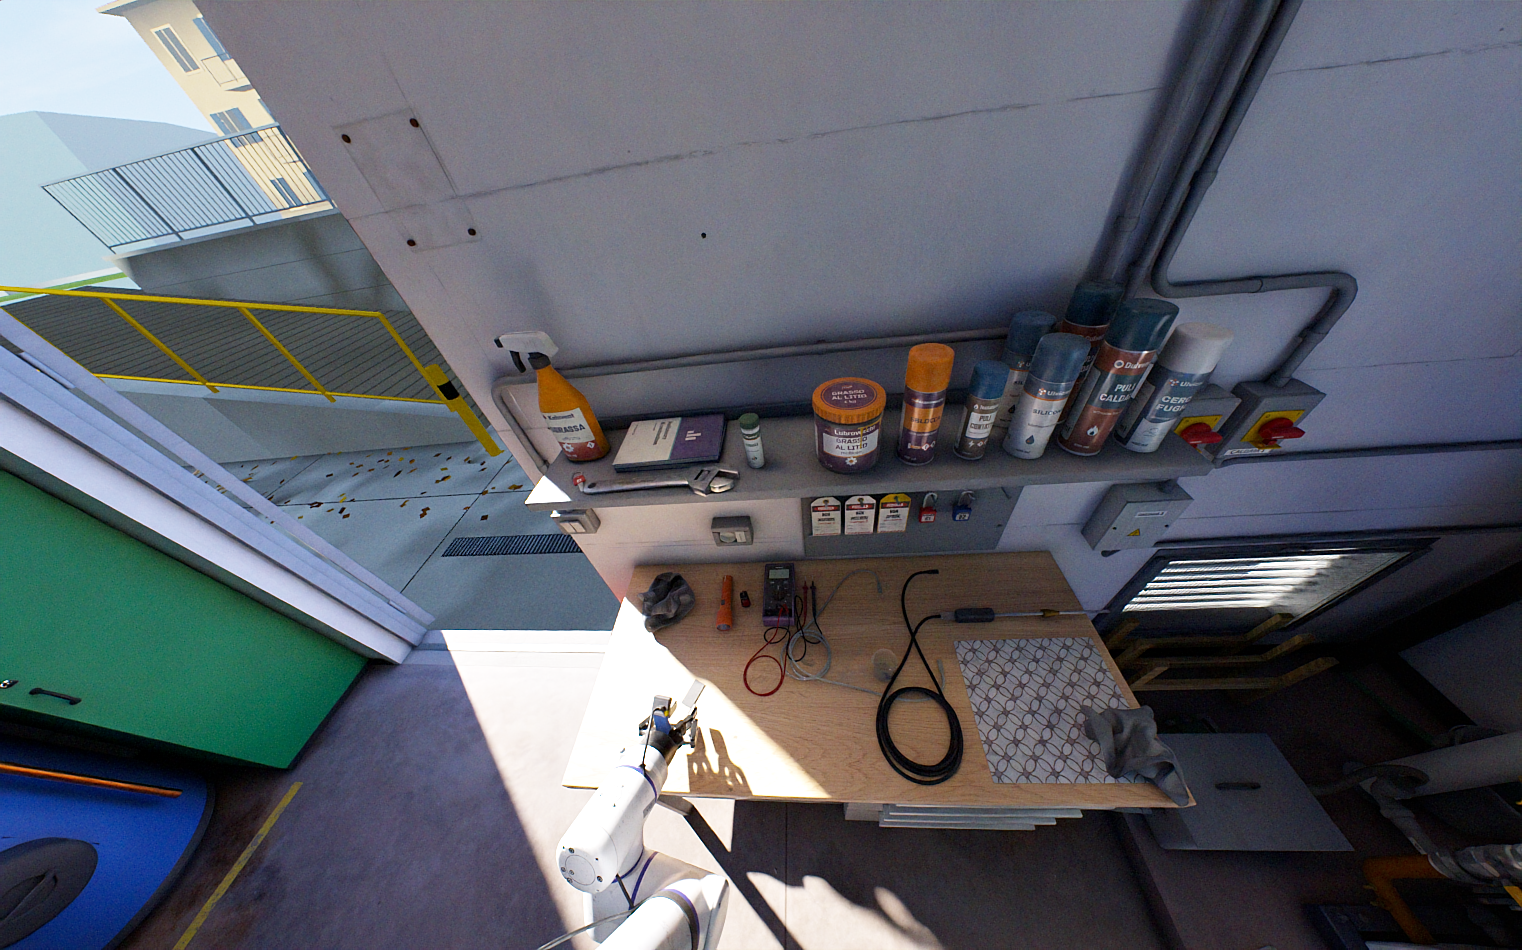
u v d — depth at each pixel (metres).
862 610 1.067
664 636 1.082
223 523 1.442
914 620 1.027
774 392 0.813
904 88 0.489
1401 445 0.820
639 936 0.448
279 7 0.457
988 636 0.971
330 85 0.506
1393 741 1.276
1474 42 0.427
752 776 0.817
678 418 0.840
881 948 1.164
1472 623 1.224
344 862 1.470
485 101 0.514
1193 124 0.494
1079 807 0.758
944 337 0.688
